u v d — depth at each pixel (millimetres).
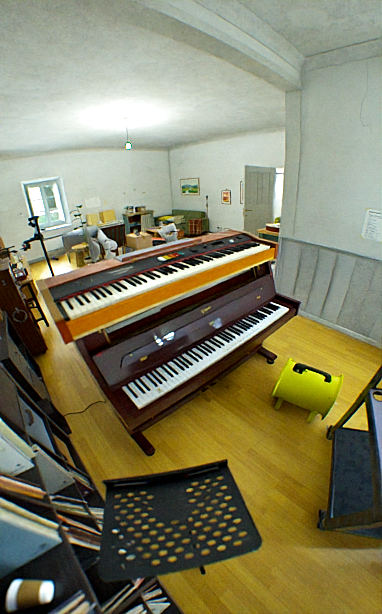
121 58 1295
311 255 2288
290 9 768
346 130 1464
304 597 522
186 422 1512
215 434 1413
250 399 1670
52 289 880
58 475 744
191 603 539
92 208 5738
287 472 1115
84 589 297
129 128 3622
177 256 1190
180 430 1452
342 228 1925
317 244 2174
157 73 1632
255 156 4487
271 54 1155
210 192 5955
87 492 968
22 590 254
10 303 1764
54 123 2614
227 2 738
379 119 1236
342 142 1544
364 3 632
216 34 855
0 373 823
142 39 1075
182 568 357
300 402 1361
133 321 1158
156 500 582
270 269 1661
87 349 949
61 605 235
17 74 1194
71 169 4894
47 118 2352
